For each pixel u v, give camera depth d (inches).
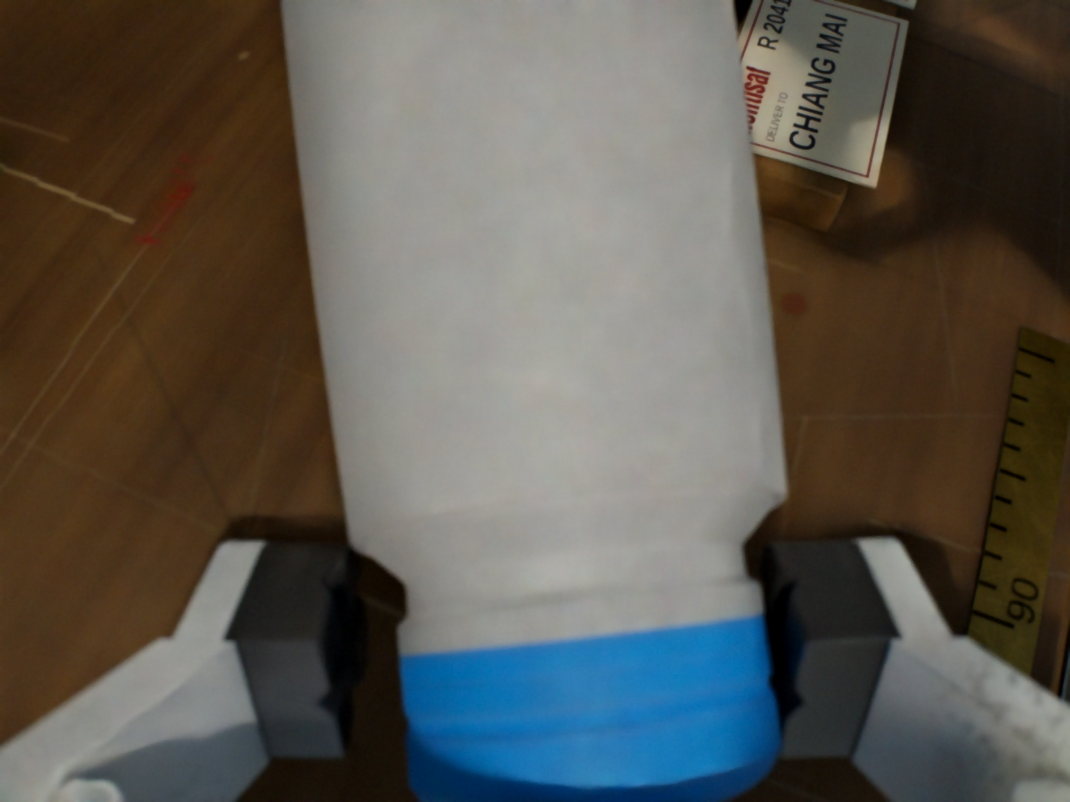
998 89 13.44
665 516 2.85
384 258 3.04
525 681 2.73
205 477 10.48
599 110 2.98
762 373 3.17
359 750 8.96
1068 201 12.27
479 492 2.75
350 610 3.52
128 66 14.13
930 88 13.40
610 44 3.05
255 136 13.19
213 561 3.40
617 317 2.82
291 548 3.48
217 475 10.52
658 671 2.73
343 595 3.45
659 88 3.10
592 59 3.02
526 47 3.00
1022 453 10.35
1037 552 9.75
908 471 10.33
